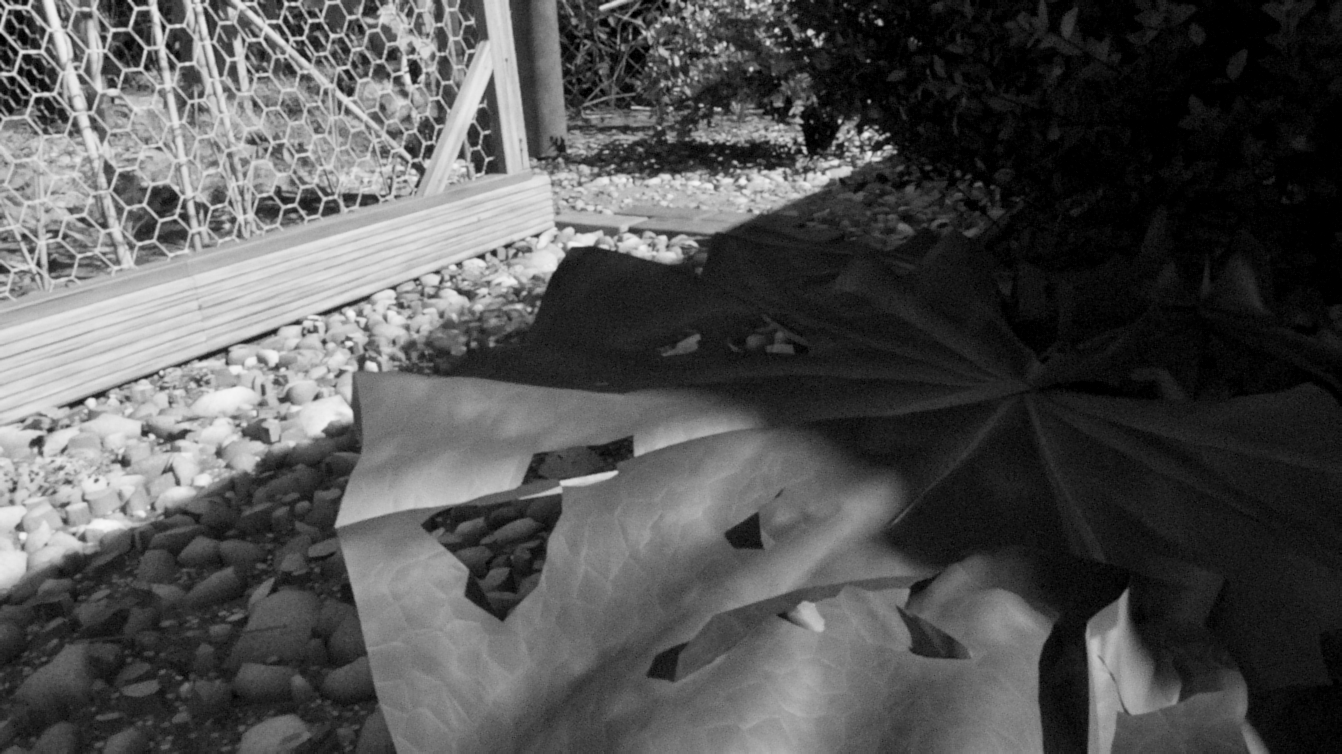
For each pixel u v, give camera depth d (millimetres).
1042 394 388
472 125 2173
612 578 296
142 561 948
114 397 1374
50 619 880
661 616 283
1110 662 252
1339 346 473
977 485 321
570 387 412
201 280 1484
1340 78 550
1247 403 386
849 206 2342
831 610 269
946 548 294
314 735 700
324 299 1694
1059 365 419
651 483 313
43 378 1298
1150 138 698
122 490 1092
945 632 256
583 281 470
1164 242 474
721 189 2606
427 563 282
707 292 451
